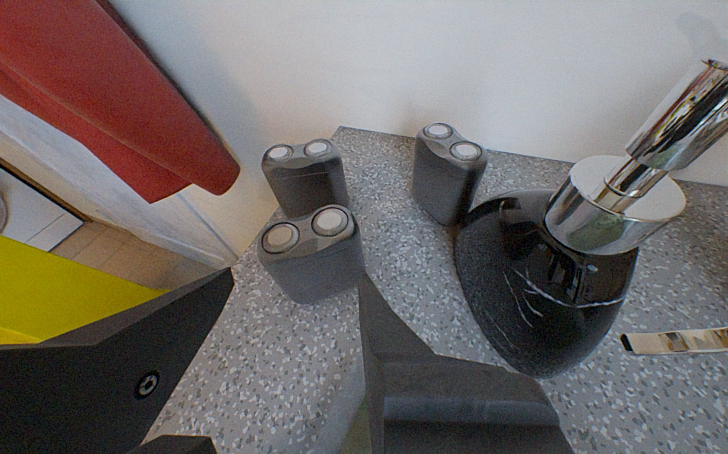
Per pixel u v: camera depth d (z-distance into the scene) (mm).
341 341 171
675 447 129
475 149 171
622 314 168
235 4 260
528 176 247
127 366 79
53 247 1439
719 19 159
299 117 342
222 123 411
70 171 934
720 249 189
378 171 268
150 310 87
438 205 205
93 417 71
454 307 179
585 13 177
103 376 72
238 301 194
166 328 91
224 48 304
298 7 241
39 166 1044
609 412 139
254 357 170
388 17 221
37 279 691
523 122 245
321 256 143
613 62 191
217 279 114
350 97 292
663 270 183
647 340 126
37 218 1334
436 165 183
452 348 164
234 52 303
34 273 687
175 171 359
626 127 218
